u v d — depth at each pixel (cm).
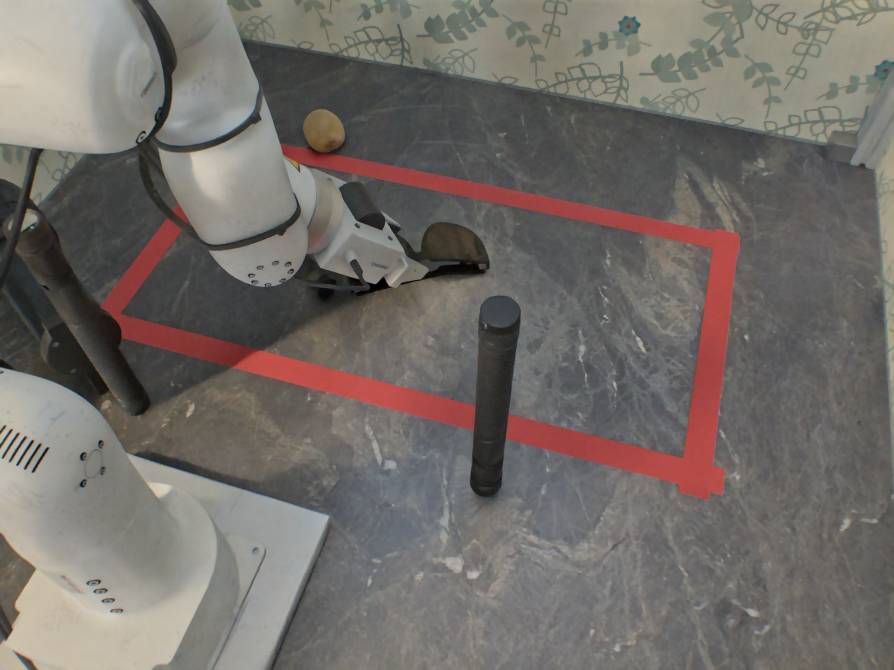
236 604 57.6
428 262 81.9
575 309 77.8
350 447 68.2
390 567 61.5
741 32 85.8
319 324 76.8
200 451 68.0
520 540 62.8
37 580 51.8
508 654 57.2
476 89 101.0
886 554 61.7
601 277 80.4
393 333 76.1
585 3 88.9
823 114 90.5
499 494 65.3
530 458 67.4
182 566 51.9
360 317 77.3
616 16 89.0
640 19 88.4
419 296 79.0
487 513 64.3
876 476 66.0
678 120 96.8
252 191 50.5
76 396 39.7
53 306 62.9
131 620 50.0
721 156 92.4
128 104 37.2
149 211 87.1
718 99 93.3
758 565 61.3
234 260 56.4
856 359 73.7
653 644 57.6
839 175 90.3
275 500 63.5
